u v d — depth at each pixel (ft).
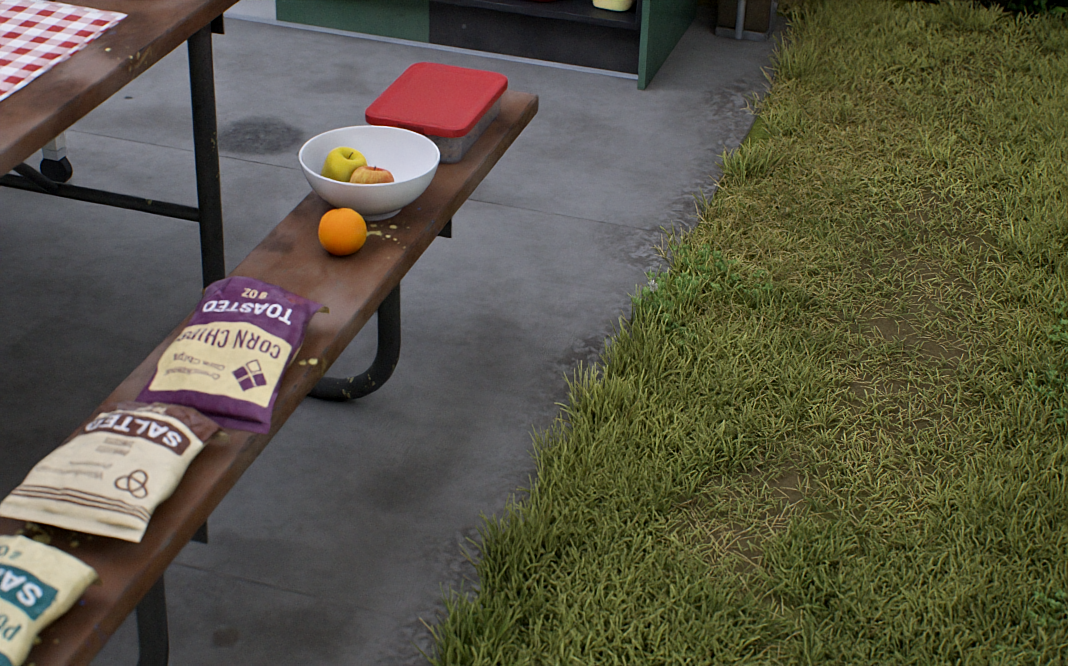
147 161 13.977
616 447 10.661
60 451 7.704
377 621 9.399
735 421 10.999
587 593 9.500
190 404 8.276
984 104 15.399
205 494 7.801
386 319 10.718
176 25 9.662
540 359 11.657
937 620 9.419
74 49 9.304
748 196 13.639
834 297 12.450
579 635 9.236
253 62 15.713
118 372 11.379
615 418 10.839
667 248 12.767
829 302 12.405
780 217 13.476
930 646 9.238
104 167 13.866
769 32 16.495
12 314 11.950
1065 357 11.794
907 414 11.243
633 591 9.571
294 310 8.733
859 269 12.873
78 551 7.431
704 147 14.488
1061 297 12.423
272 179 13.773
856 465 10.723
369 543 9.960
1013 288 12.660
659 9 15.432
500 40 15.870
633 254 12.911
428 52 16.021
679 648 9.151
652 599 9.637
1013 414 11.239
